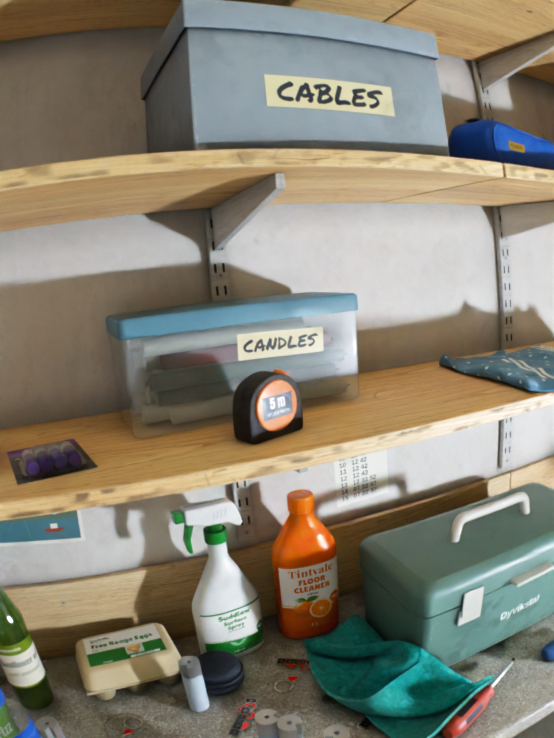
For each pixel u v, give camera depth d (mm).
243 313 629
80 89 670
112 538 784
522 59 759
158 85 571
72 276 713
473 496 994
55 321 714
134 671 668
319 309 666
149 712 644
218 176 500
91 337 735
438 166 533
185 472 494
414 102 549
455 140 651
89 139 689
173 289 764
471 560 688
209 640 747
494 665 666
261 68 478
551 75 888
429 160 529
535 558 691
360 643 746
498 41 750
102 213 656
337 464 891
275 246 805
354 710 628
